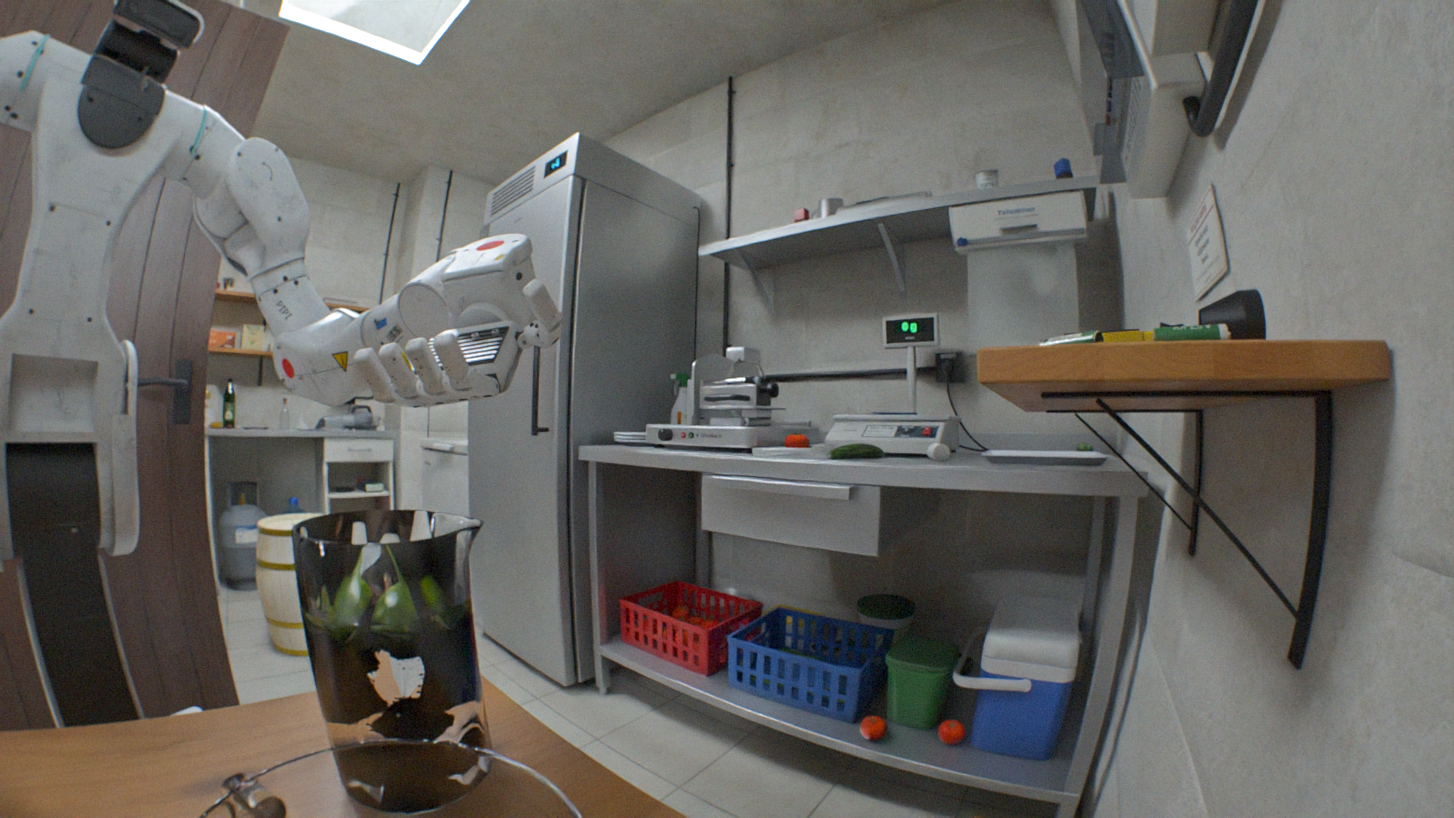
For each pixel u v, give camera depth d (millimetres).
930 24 1491
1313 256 194
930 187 1531
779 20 1646
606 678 1546
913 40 1537
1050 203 1056
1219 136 309
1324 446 190
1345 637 141
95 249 245
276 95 1580
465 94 1989
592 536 1551
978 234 1174
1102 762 765
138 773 102
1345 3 80
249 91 756
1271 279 265
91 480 264
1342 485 171
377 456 2442
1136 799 463
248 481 2078
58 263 204
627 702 1505
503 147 2548
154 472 660
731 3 1555
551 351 1542
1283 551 244
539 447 1570
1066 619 963
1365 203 125
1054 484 771
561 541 1525
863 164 1677
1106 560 1186
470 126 2278
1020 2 1276
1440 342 82
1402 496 111
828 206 1608
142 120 252
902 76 1572
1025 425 1355
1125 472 696
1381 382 132
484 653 1745
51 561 201
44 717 297
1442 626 66
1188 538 512
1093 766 846
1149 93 354
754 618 1545
